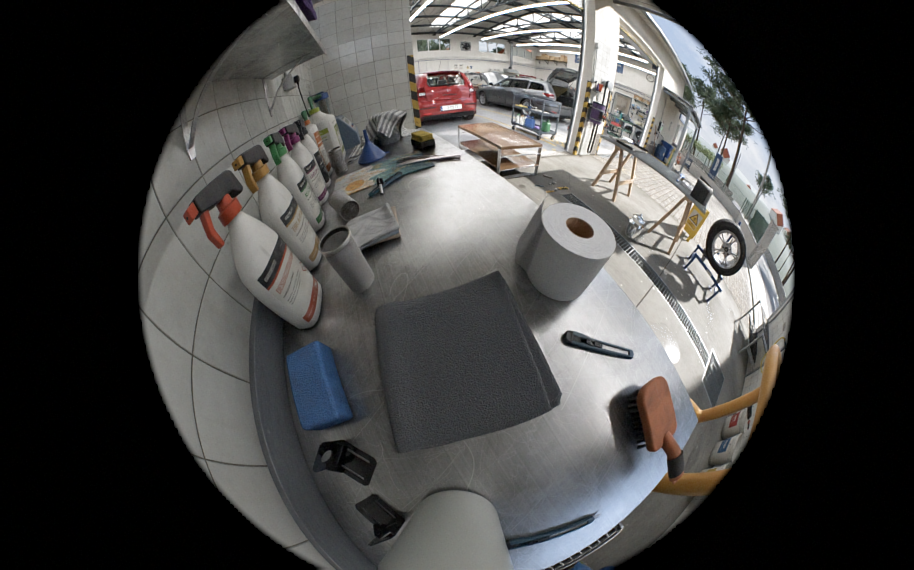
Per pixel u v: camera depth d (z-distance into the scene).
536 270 0.276
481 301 0.271
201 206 0.059
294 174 0.284
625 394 0.187
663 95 2.066
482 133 2.157
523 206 0.418
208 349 0.098
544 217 0.241
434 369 0.219
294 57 0.199
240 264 0.132
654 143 3.431
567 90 4.261
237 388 0.129
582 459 0.146
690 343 0.920
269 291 0.170
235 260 0.129
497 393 0.200
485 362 0.223
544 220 0.237
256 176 0.170
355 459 0.149
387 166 0.573
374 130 0.667
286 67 0.234
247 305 0.236
